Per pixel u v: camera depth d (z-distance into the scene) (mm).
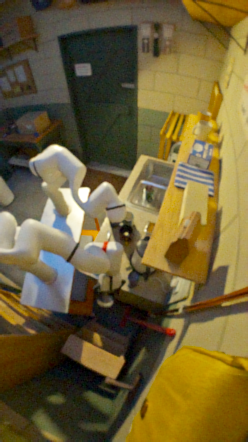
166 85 1330
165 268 473
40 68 1505
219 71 982
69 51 1302
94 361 948
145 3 641
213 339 266
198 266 468
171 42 904
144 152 2190
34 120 1820
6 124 2413
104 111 1936
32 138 1957
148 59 1154
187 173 650
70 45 1230
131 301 1359
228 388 71
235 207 404
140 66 1245
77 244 560
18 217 2369
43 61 1409
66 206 1184
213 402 67
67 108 1987
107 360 951
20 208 2456
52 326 1222
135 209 1216
